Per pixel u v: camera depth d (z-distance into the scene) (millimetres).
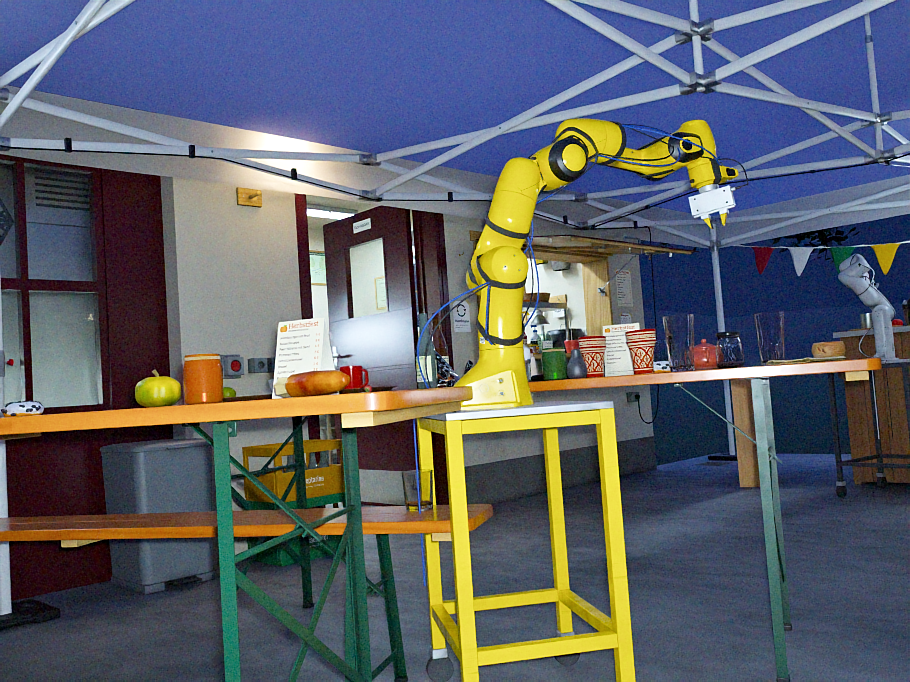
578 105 4720
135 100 3644
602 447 1849
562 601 2212
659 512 4616
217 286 4151
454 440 1786
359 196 4513
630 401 6501
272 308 4361
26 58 3219
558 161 2038
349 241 5818
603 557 3560
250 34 3416
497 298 1987
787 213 6746
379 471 5590
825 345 2343
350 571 1778
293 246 4487
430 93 4200
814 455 6932
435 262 5233
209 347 4092
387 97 4126
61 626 3026
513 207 2034
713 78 3068
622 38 2788
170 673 2406
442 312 5211
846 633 2349
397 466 5447
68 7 3013
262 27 3393
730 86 3266
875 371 5050
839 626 2416
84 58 3296
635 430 6570
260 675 2334
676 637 2417
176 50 3393
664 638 2416
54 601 3440
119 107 3663
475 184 5235
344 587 3334
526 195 2046
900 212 6183
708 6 4203
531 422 1822
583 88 3502
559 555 2247
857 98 5392
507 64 4146
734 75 5031
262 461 4239
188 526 2064
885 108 5412
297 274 4489
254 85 3748
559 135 2123
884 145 5781
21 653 2715
